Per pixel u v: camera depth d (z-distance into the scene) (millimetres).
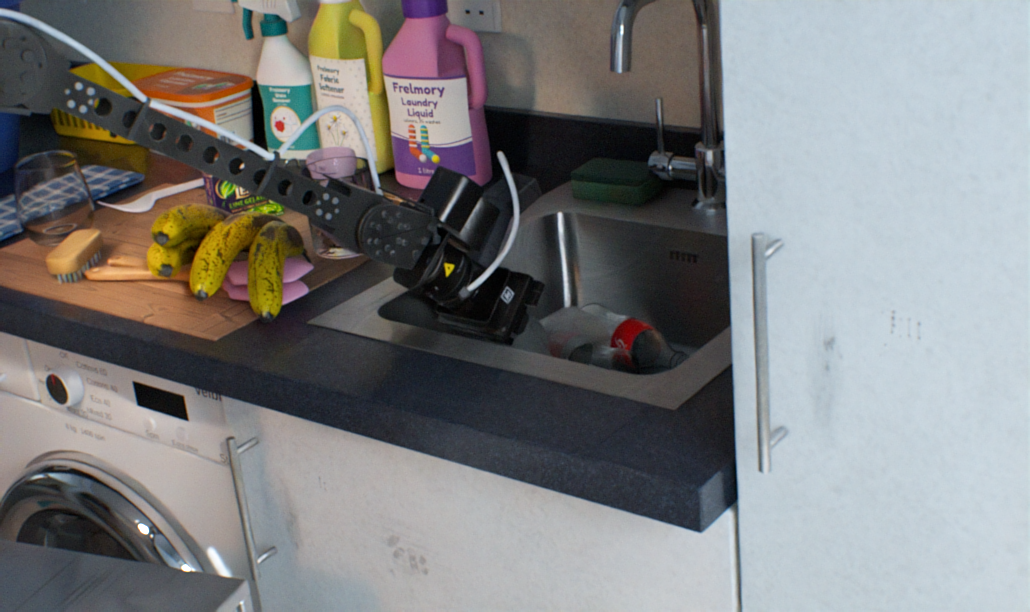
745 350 1106
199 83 2079
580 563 1297
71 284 1651
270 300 1472
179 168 2044
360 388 1341
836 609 1145
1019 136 921
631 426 1226
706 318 1662
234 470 1496
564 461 1199
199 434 1626
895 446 1058
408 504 1408
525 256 1707
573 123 1838
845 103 983
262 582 1605
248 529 1524
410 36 1783
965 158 947
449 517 1380
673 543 1222
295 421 1466
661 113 1685
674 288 1675
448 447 1277
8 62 1162
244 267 1566
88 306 1584
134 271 1627
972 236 964
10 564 1441
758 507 1154
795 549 1147
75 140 2232
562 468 1203
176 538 1715
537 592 1344
